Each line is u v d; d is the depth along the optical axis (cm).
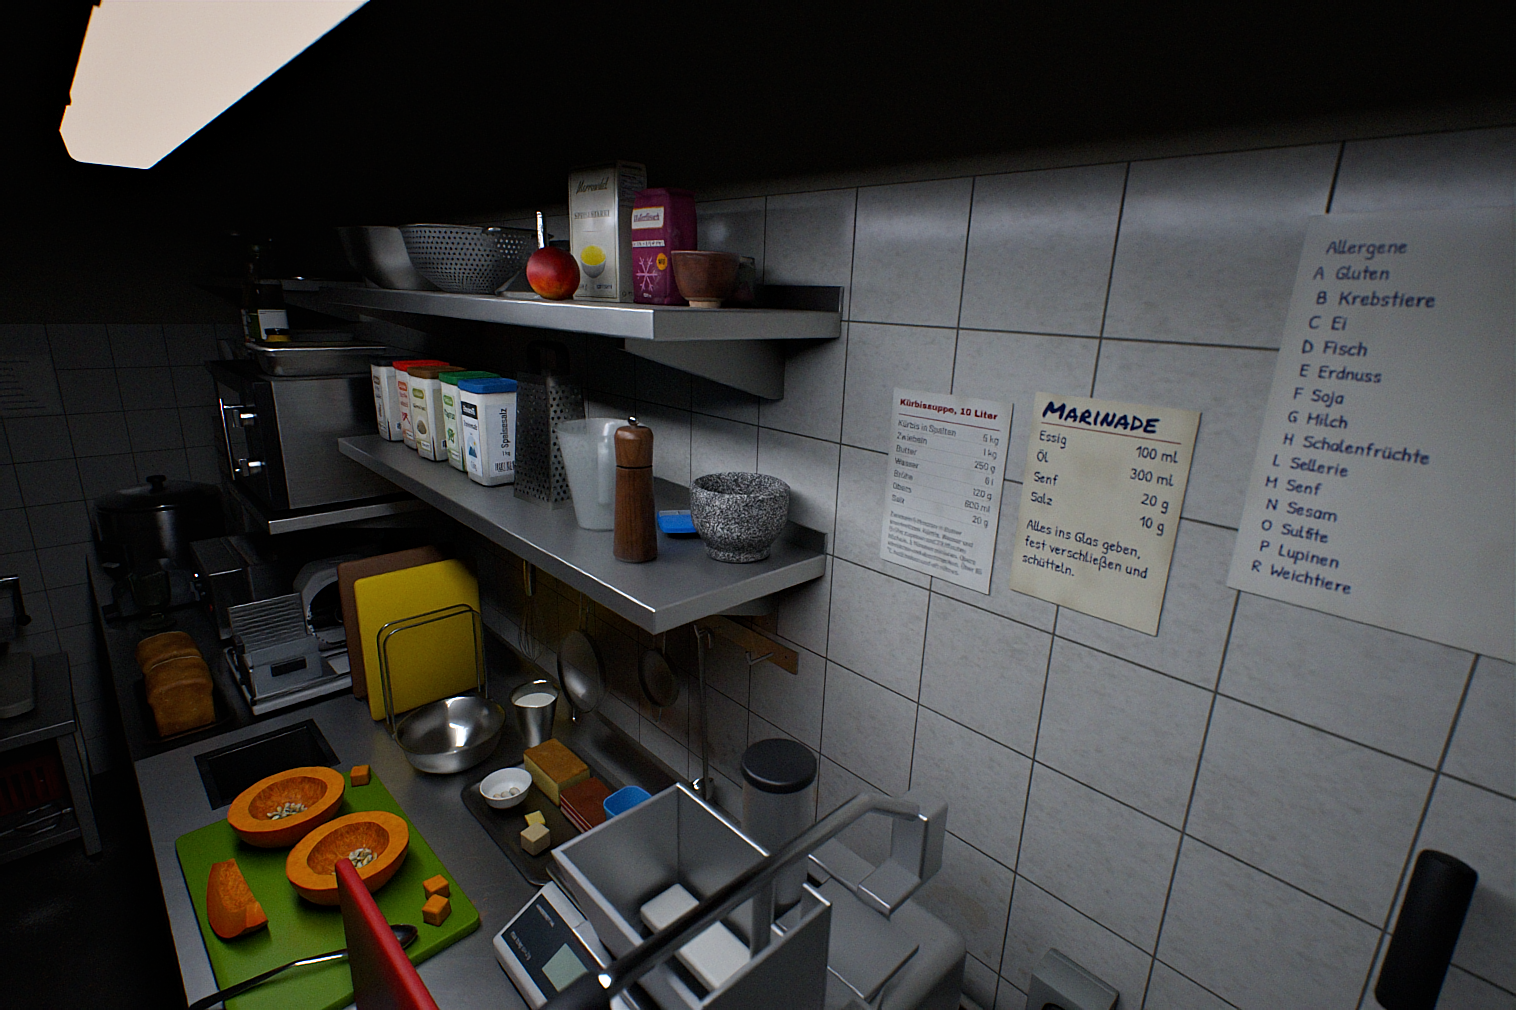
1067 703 75.4
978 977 90.0
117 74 57.6
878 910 68.5
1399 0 49.4
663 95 104.5
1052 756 77.7
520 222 140.0
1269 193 56.3
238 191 264.8
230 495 267.3
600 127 116.6
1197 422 62.2
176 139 83.9
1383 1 50.0
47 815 230.9
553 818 131.9
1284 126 55.0
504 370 155.4
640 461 87.6
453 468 133.3
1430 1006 51.2
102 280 245.1
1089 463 69.4
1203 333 61.0
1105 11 62.3
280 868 116.0
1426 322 50.9
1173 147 60.4
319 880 104.9
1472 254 48.8
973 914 88.9
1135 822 72.3
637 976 46.5
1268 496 59.4
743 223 97.3
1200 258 60.3
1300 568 58.7
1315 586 58.1
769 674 109.1
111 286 247.0
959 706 85.2
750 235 96.8
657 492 121.0
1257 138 56.2
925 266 78.8
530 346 111.6
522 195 137.7
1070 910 79.2
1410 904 52.2
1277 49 54.5
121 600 207.7
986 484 77.6
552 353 139.6
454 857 122.2
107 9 50.0
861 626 94.2
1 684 226.3
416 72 162.0
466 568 163.3
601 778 141.1
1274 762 62.6
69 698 230.0
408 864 117.7
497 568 175.8
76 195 236.5
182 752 146.2
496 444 120.6
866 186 82.5
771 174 92.3
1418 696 54.9
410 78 164.8
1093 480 69.4
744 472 98.7
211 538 217.8
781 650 105.6
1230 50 56.5
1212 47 57.3
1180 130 59.8
